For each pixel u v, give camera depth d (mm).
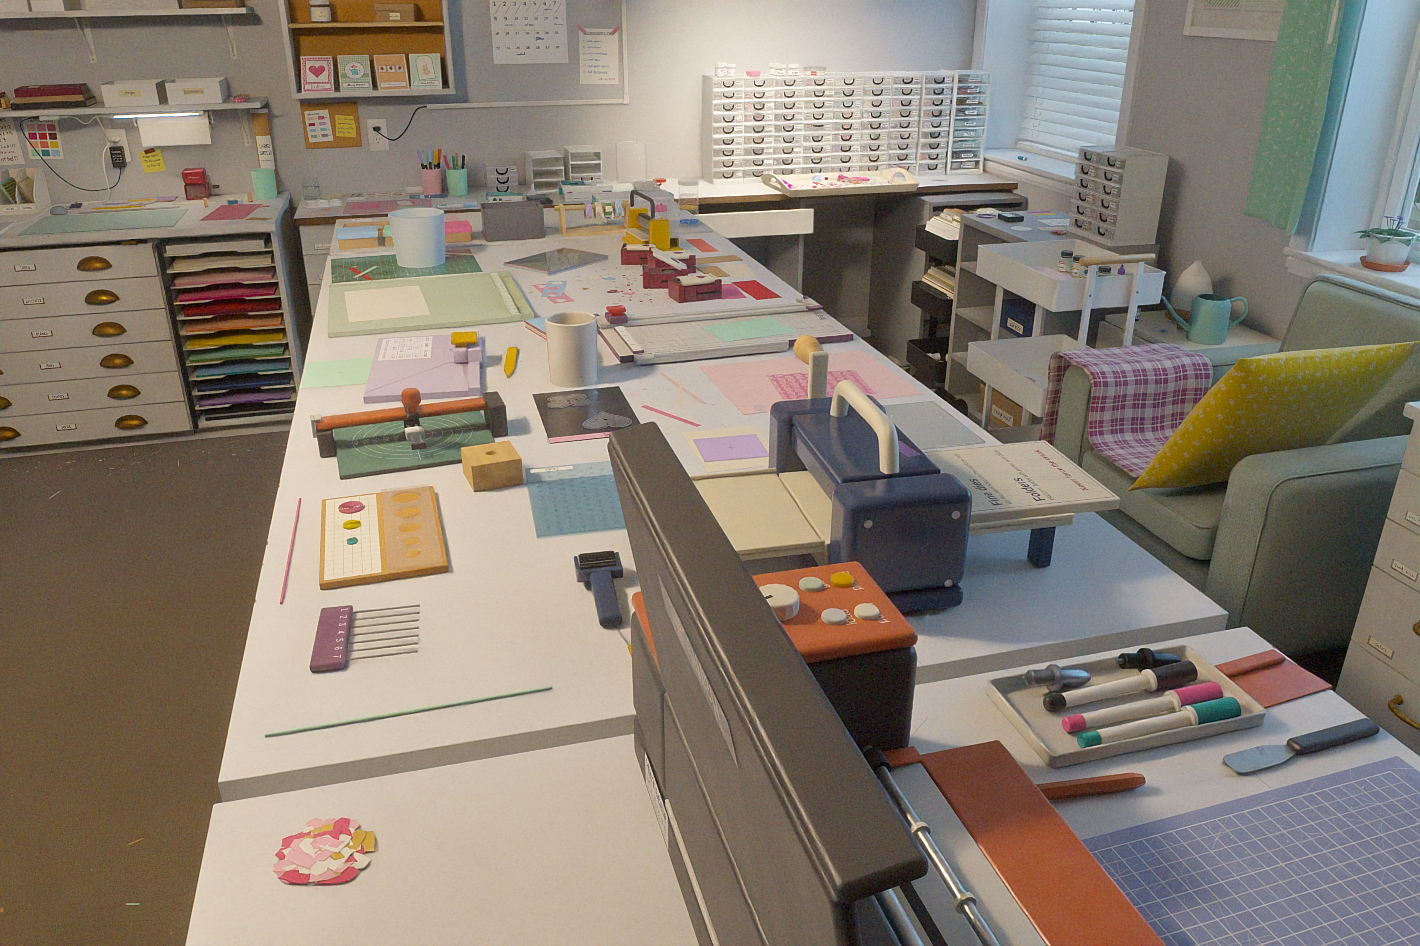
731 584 436
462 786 799
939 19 4402
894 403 1535
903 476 1008
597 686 915
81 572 2913
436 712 881
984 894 637
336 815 770
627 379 1626
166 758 2210
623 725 881
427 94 3831
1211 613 1021
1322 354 2080
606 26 4070
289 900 698
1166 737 836
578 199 3885
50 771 2169
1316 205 2868
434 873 720
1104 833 755
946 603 1014
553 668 939
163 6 3466
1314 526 2130
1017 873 652
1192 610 1026
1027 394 2902
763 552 1004
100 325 3472
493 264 2296
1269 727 863
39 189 3668
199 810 2070
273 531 1173
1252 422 2134
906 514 963
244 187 3954
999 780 729
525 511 1218
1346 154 2815
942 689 911
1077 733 852
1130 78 3537
